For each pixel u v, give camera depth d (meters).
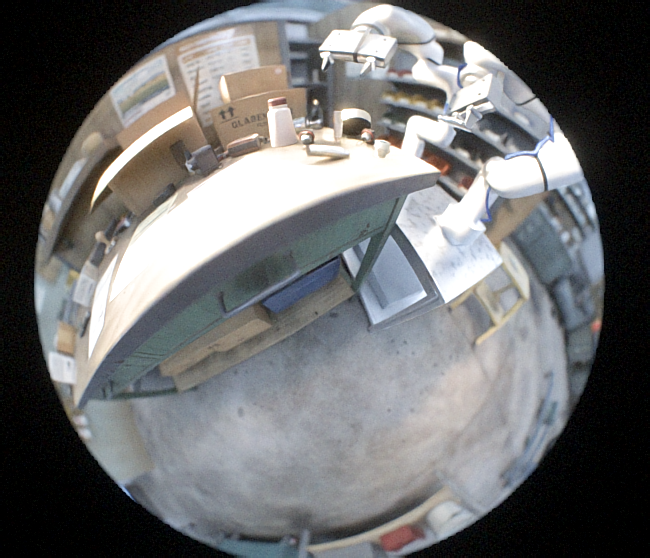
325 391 0.730
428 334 0.829
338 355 0.823
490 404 0.464
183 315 0.175
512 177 0.080
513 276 0.489
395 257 0.811
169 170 0.196
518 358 0.546
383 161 0.177
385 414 0.633
